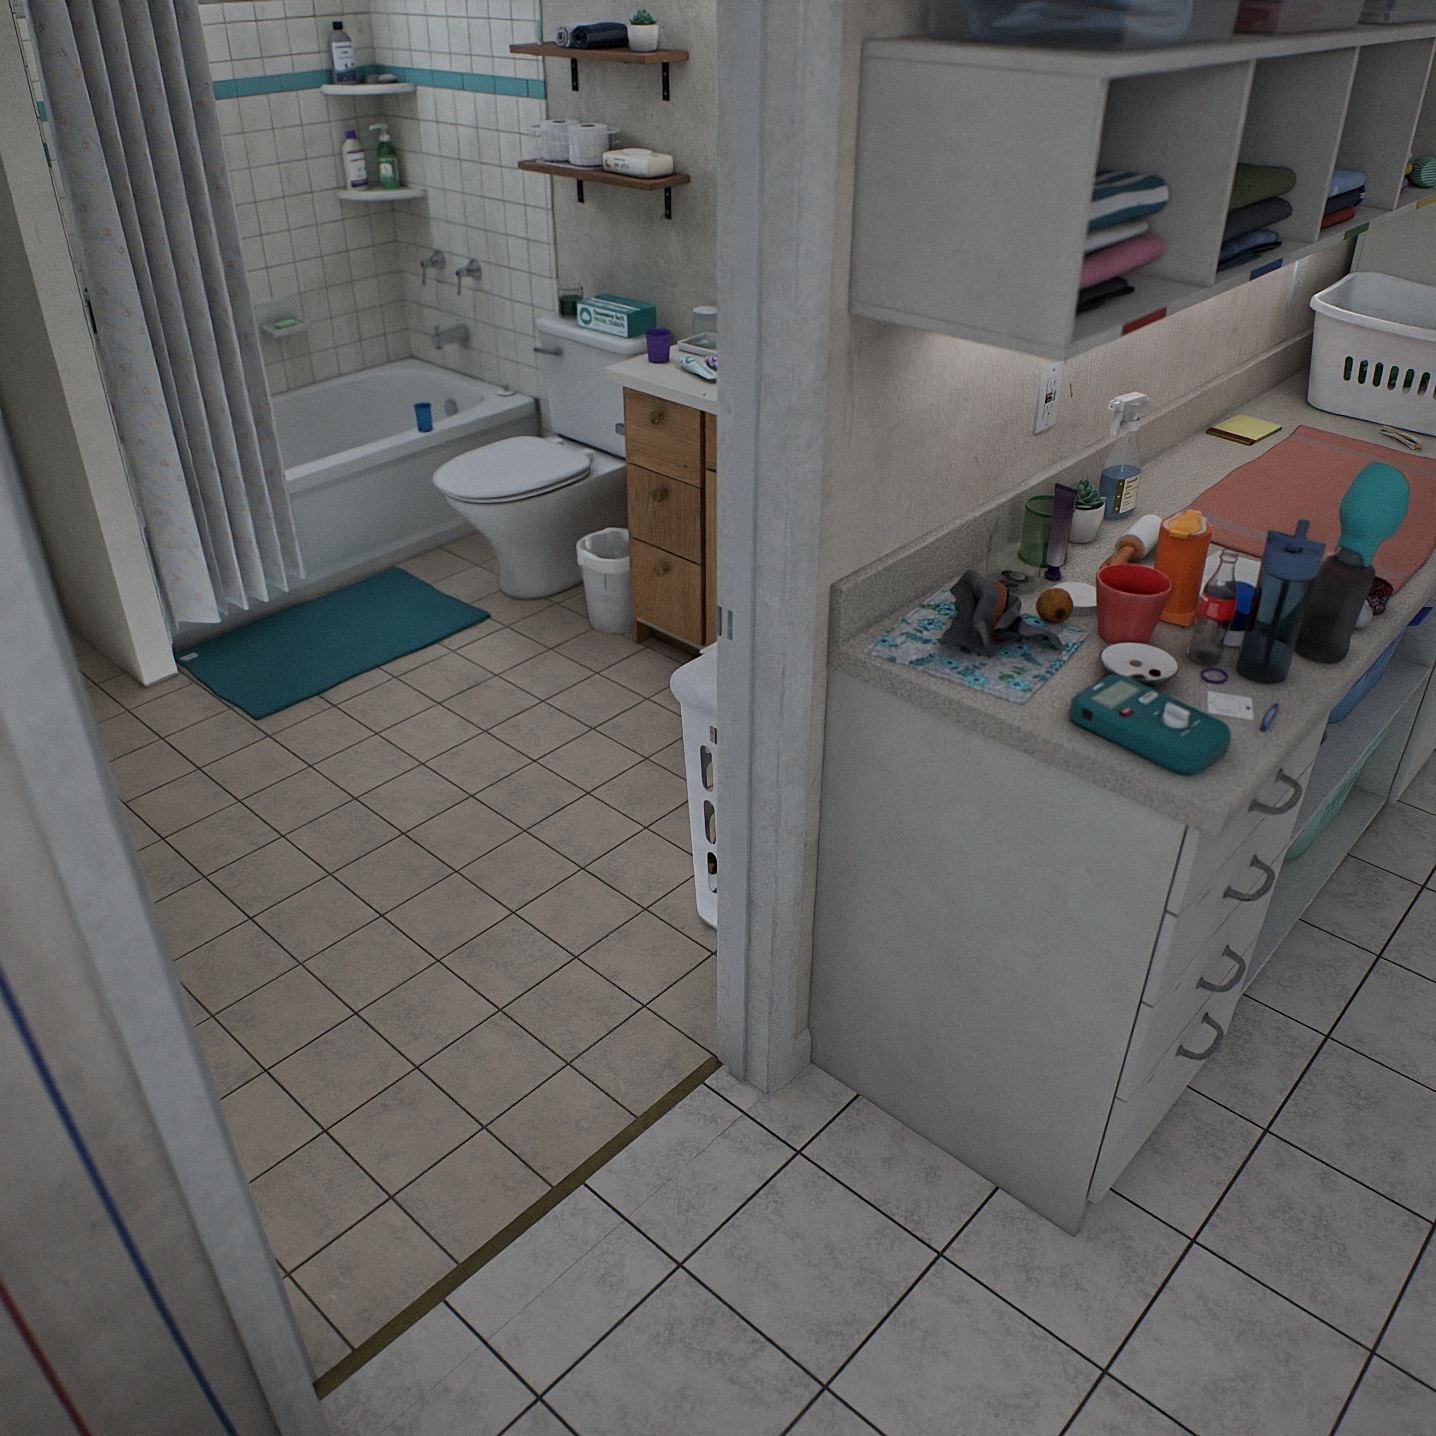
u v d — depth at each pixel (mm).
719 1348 1872
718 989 2252
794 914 2075
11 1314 1123
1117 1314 1913
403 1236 2033
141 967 1151
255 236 4131
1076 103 1285
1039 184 1350
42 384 3097
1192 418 2558
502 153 3956
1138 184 1543
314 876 2802
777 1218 2065
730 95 1443
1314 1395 1796
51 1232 1195
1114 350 2221
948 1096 2106
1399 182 2121
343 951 2599
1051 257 1376
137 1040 1173
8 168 2734
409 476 4078
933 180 1436
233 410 3431
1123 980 1733
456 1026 2425
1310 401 2778
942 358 1807
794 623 1758
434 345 4402
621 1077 2319
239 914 2694
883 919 2036
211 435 3418
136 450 3281
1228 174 1578
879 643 1852
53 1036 1118
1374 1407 1778
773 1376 1835
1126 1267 1982
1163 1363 1844
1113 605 1814
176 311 3147
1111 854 1659
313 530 3881
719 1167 2151
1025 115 1328
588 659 3616
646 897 2746
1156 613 1813
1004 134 1354
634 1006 2471
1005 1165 2076
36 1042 1107
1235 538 2166
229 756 3201
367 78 4148
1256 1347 1862
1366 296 2897
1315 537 2175
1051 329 1412
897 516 1876
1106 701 1656
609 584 3644
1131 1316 1910
